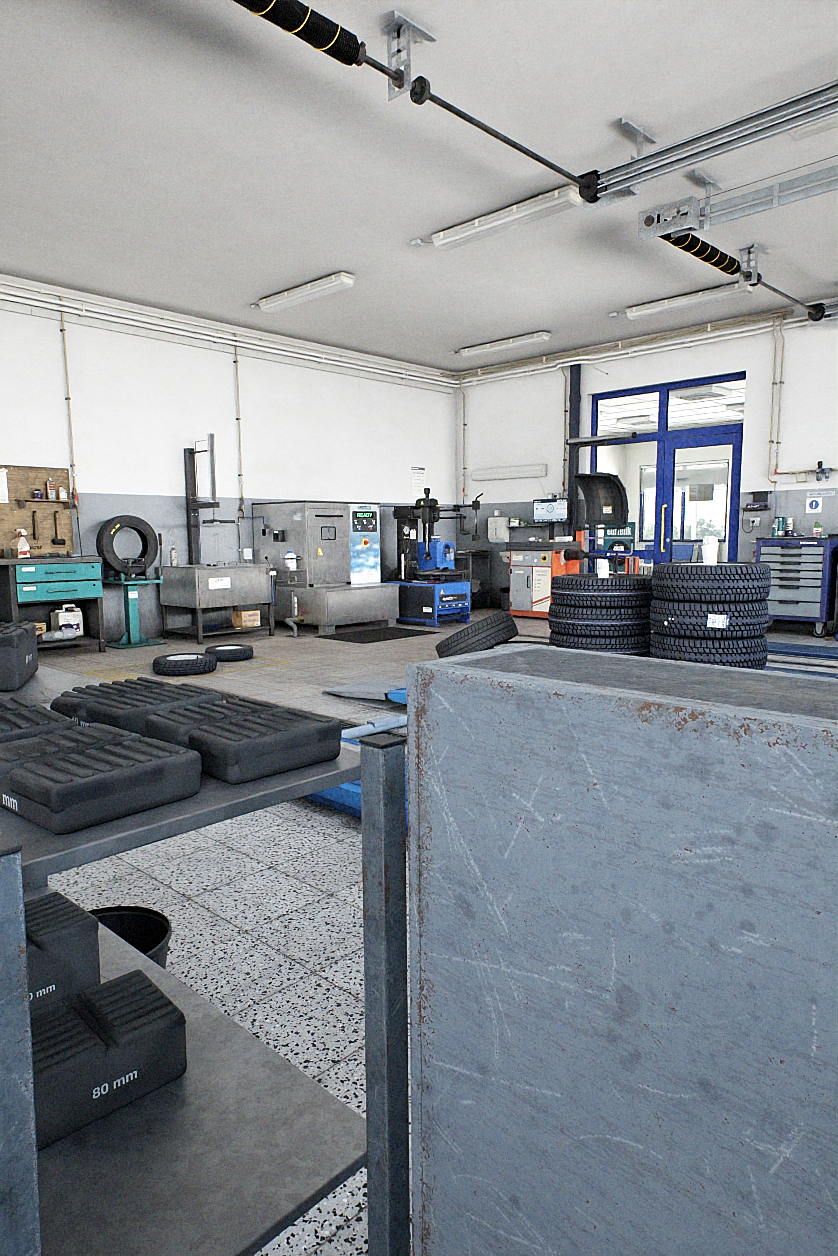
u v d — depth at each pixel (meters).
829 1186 0.386
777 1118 0.399
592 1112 0.477
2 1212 0.498
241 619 8.399
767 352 8.577
